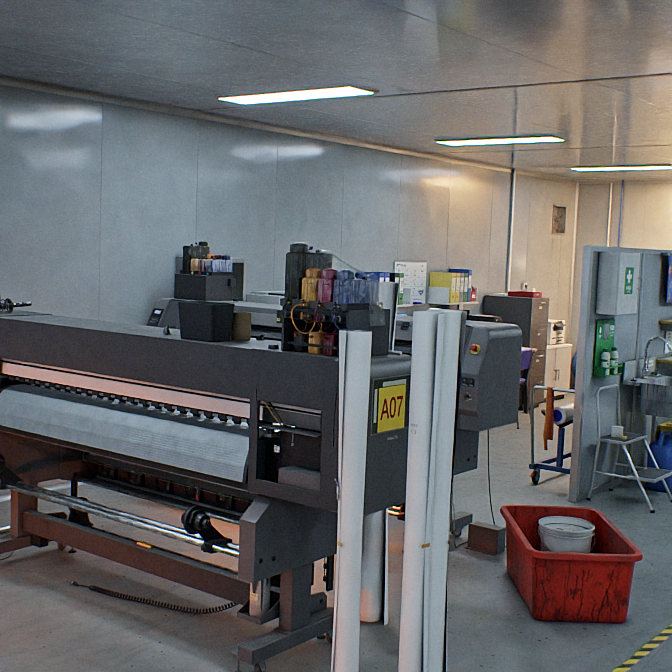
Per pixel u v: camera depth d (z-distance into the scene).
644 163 10.914
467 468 6.279
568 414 7.756
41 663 4.255
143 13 4.605
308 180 9.161
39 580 5.282
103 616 4.811
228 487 5.080
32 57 5.840
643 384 7.807
